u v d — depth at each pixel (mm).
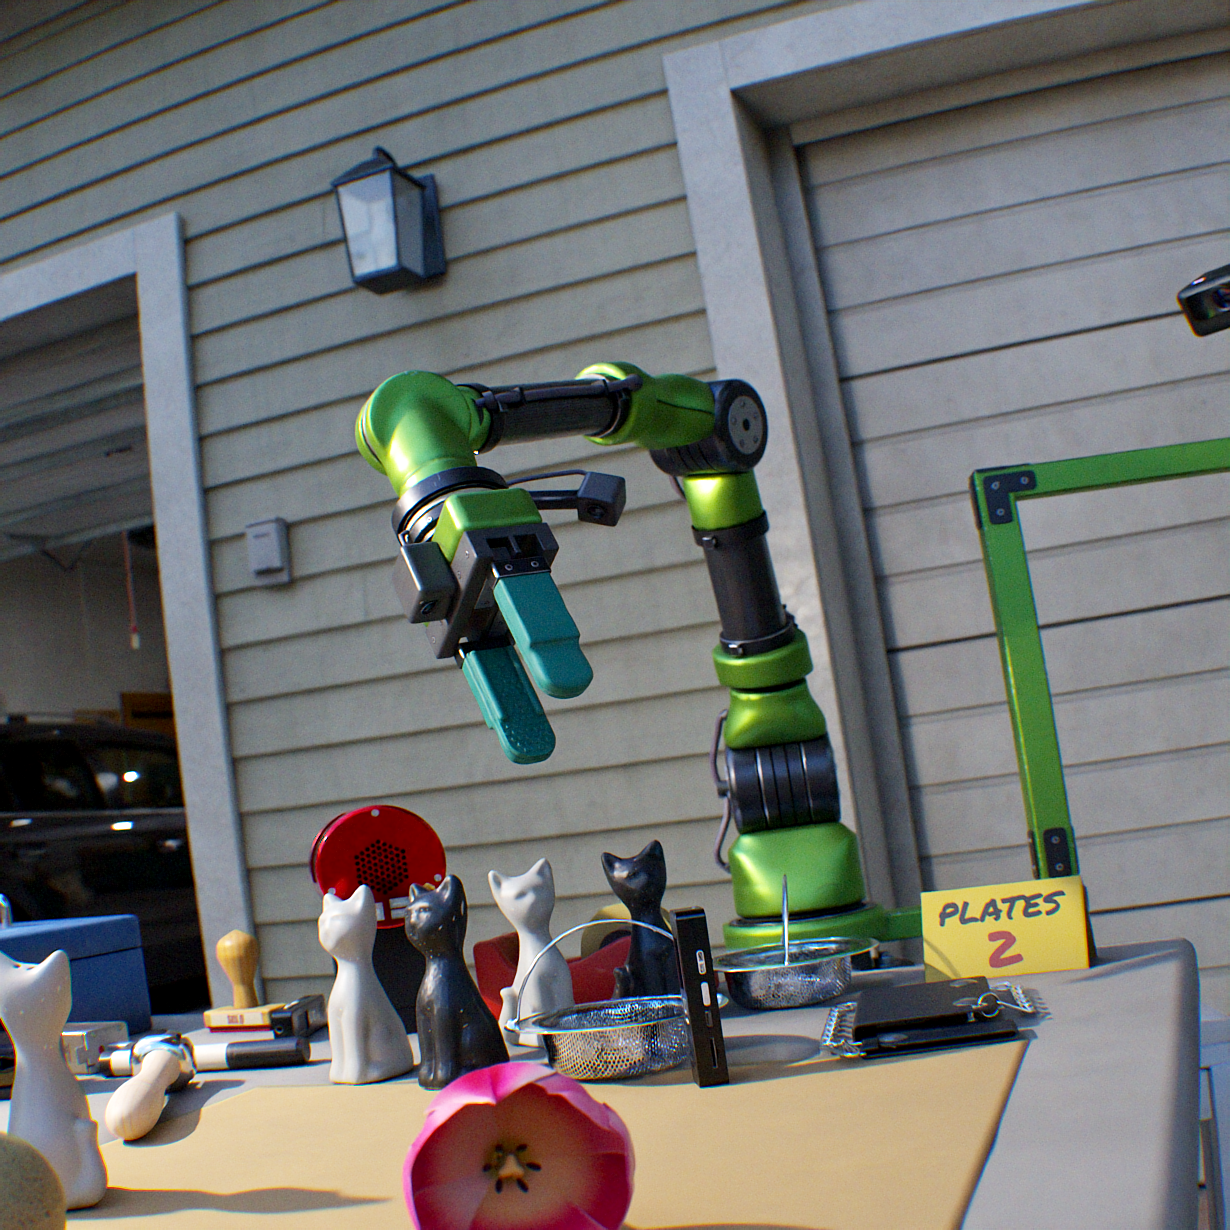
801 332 2681
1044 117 2595
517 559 781
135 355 3795
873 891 2405
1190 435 2469
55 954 567
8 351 3354
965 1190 449
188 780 2863
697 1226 454
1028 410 2582
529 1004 846
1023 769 1216
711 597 2531
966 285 2637
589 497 856
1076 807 2499
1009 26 2393
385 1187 549
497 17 2772
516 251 2723
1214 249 2469
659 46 2647
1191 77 2497
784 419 2471
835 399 2656
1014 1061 627
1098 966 840
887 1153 508
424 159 2799
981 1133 515
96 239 3110
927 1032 695
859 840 2383
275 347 2897
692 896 2513
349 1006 790
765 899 1159
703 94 2565
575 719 2613
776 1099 625
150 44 3104
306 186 2900
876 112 2662
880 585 2658
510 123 2738
